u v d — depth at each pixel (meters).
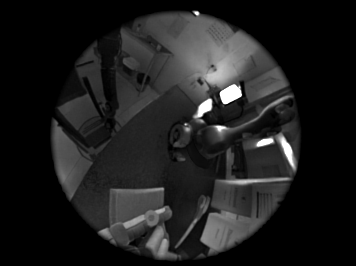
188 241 0.119
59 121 0.153
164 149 0.180
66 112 0.398
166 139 0.192
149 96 1.318
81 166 0.447
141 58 0.922
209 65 0.743
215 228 0.150
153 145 0.165
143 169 0.135
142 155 0.143
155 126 0.182
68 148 0.384
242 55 0.469
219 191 0.246
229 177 0.405
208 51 0.613
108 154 0.102
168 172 0.168
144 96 1.244
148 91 1.333
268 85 0.378
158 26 0.461
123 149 0.122
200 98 0.451
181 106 0.278
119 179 0.101
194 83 0.494
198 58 0.735
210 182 0.267
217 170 0.312
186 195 0.177
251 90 0.559
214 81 0.915
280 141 0.219
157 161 0.159
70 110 0.436
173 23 0.412
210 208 0.225
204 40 0.515
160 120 0.197
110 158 0.102
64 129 0.199
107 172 0.092
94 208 0.056
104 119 0.262
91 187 0.066
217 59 0.652
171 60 0.869
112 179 0.093
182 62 0.853
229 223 0.136
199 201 0.192
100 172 0.084
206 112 0.414
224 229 0.130
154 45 0.518
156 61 0.932
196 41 0.555
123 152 0.120
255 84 0.537
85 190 0.058
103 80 0.201
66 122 0.201
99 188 0.074
